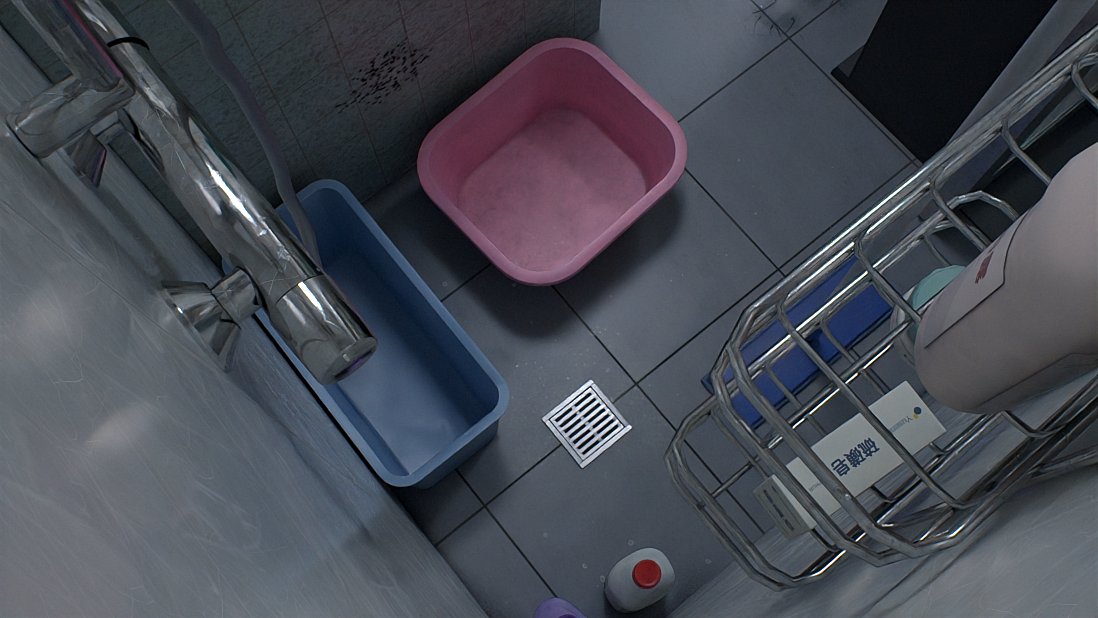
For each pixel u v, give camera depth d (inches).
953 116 65.39
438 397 66.64
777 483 23.20
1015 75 35.56
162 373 16.43
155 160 25.88
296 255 24.95
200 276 42.52
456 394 66.68
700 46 73.85
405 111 65.09
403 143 68.20
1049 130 68.47
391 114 64.23
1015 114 19.29
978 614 12.22
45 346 10.81
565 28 70.70
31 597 6.20
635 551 58.32
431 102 66.39
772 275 68.97
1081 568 10.83
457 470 65.50
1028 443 17.56
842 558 23.36
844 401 66.54
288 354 58.76
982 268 15.22
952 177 63.92
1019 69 35.22
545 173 71.01
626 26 74.35
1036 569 12.06
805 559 32.34
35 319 11.25
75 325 12.94
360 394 66.74
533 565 63.82
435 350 67.50
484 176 70.99
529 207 70.32
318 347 24.15
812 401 18.00
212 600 9.77
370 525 32.13
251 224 24.99
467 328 68.12
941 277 25.23
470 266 69.33
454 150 67.76
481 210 70.29
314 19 51.89
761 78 73.09
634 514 64.64
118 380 12.96
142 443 11.72
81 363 11.76
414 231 70.07
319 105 58.18
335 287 24.94
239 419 21.18
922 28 62.40
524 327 68.11
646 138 68.31
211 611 9.48
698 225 70.02
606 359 67.45
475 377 62.34
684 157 64.98
